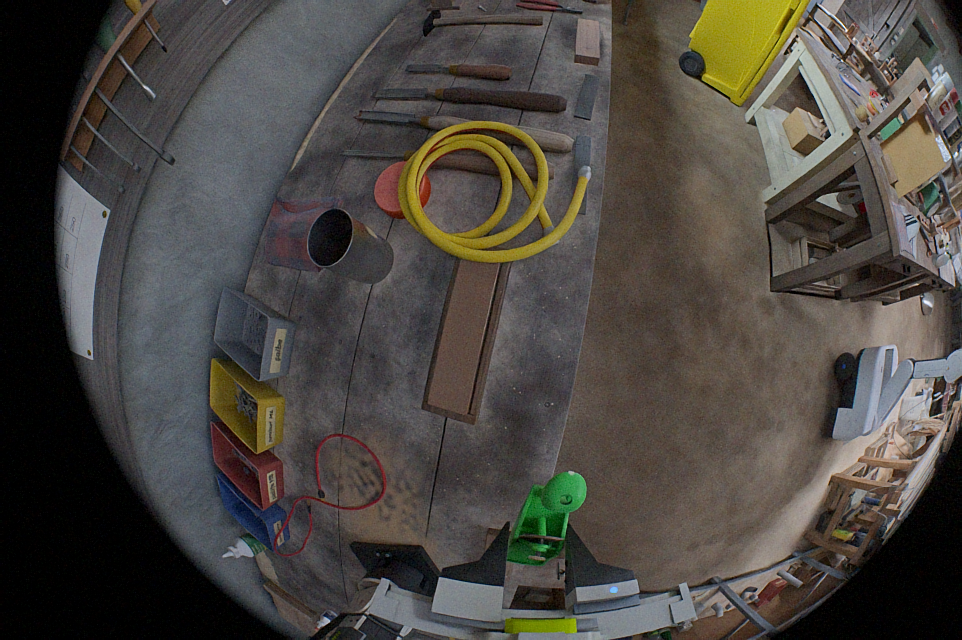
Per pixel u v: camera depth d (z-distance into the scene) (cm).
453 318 32.4
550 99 44.6
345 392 31.5
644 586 60.2
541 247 34.9
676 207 136.9
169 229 19.0
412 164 37.2
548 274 37.7
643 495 87.5
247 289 36.1
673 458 93.7
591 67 51.9
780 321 113.2
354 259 29.2
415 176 36.9
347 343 34.1
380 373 32.8
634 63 176.7
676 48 187.1
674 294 121.5
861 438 69.3
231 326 30.3
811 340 107.1
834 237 123.3
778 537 55.5
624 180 142.3
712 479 86.4
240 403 25.7
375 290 36.9
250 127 32.9
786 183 117.6
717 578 50.3
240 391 28.9
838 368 93.9
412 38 57.5
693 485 86.6
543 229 38.4
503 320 35.6
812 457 77.7
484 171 41.4
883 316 102.9
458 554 22.4
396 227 40.2
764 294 119.1
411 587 15.1
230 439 20.4
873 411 52.5
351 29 49.8
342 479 26.1
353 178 43.4
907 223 41.0
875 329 100.8
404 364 33.4
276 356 29.0
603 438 99.9
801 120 117.3
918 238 39.9
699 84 171.7
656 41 189.2
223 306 28.9
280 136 40.8
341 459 27.5
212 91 22.4
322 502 23.3
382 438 29.4
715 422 98.2
